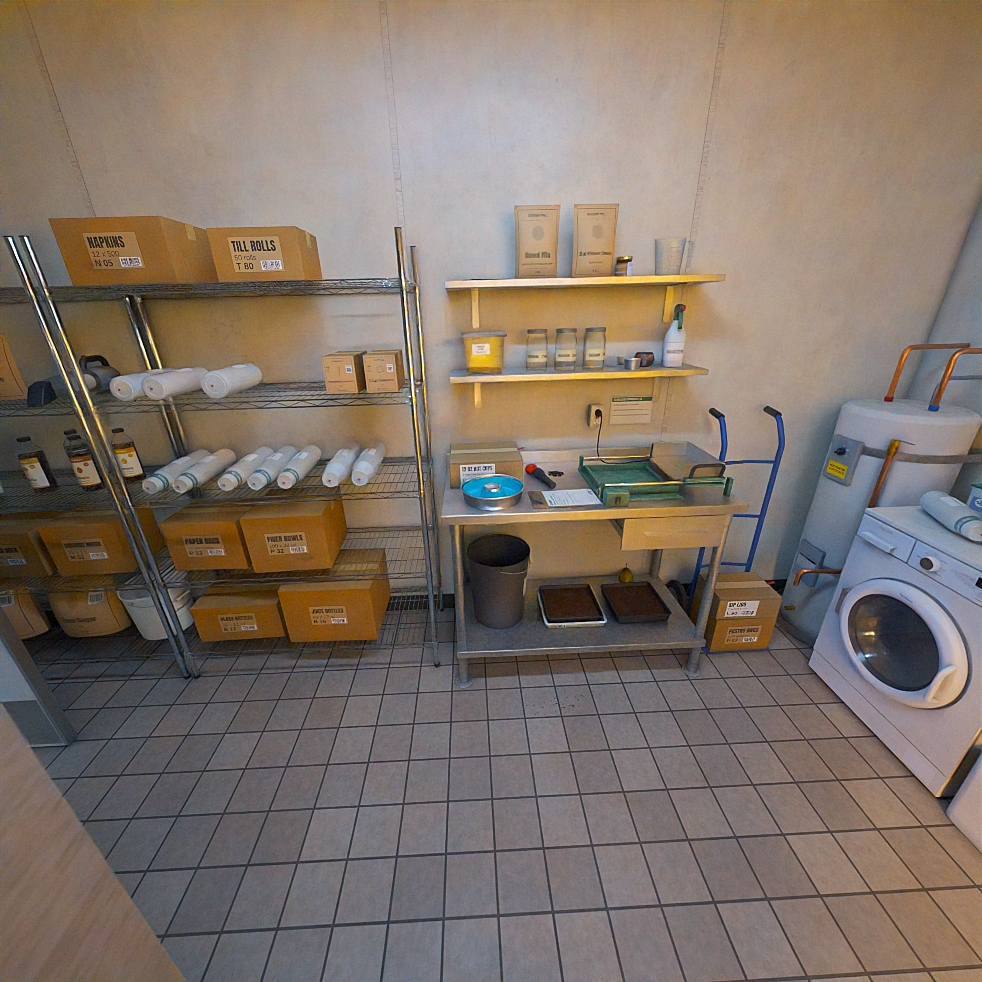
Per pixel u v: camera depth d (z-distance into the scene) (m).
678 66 1.558
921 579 1.485
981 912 1.201
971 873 1.283
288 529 1.810
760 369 2.009
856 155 1.687
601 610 2.084
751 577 2.149
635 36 1.521
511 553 2.144
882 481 1.760
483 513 1.609
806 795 1.497
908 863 1.310
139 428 2.012
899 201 1.755
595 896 1.255
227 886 1.299
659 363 1.981
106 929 0.480
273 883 1.303
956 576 1.373
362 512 2.230
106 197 1.652
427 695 1.928
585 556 2.389
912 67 1.584
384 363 1.583
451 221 1.725
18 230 1.684
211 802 1.525
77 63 1.495
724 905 1.229
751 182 1.710
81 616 2.049
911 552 1.517
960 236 1.815
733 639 2.089
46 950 0.414
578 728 1.758
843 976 1.094
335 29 1.485
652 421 2.091
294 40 1.492
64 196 1.646
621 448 2.111
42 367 1.889
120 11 1.447
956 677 1.357
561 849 1.366
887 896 1.238
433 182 1.671
